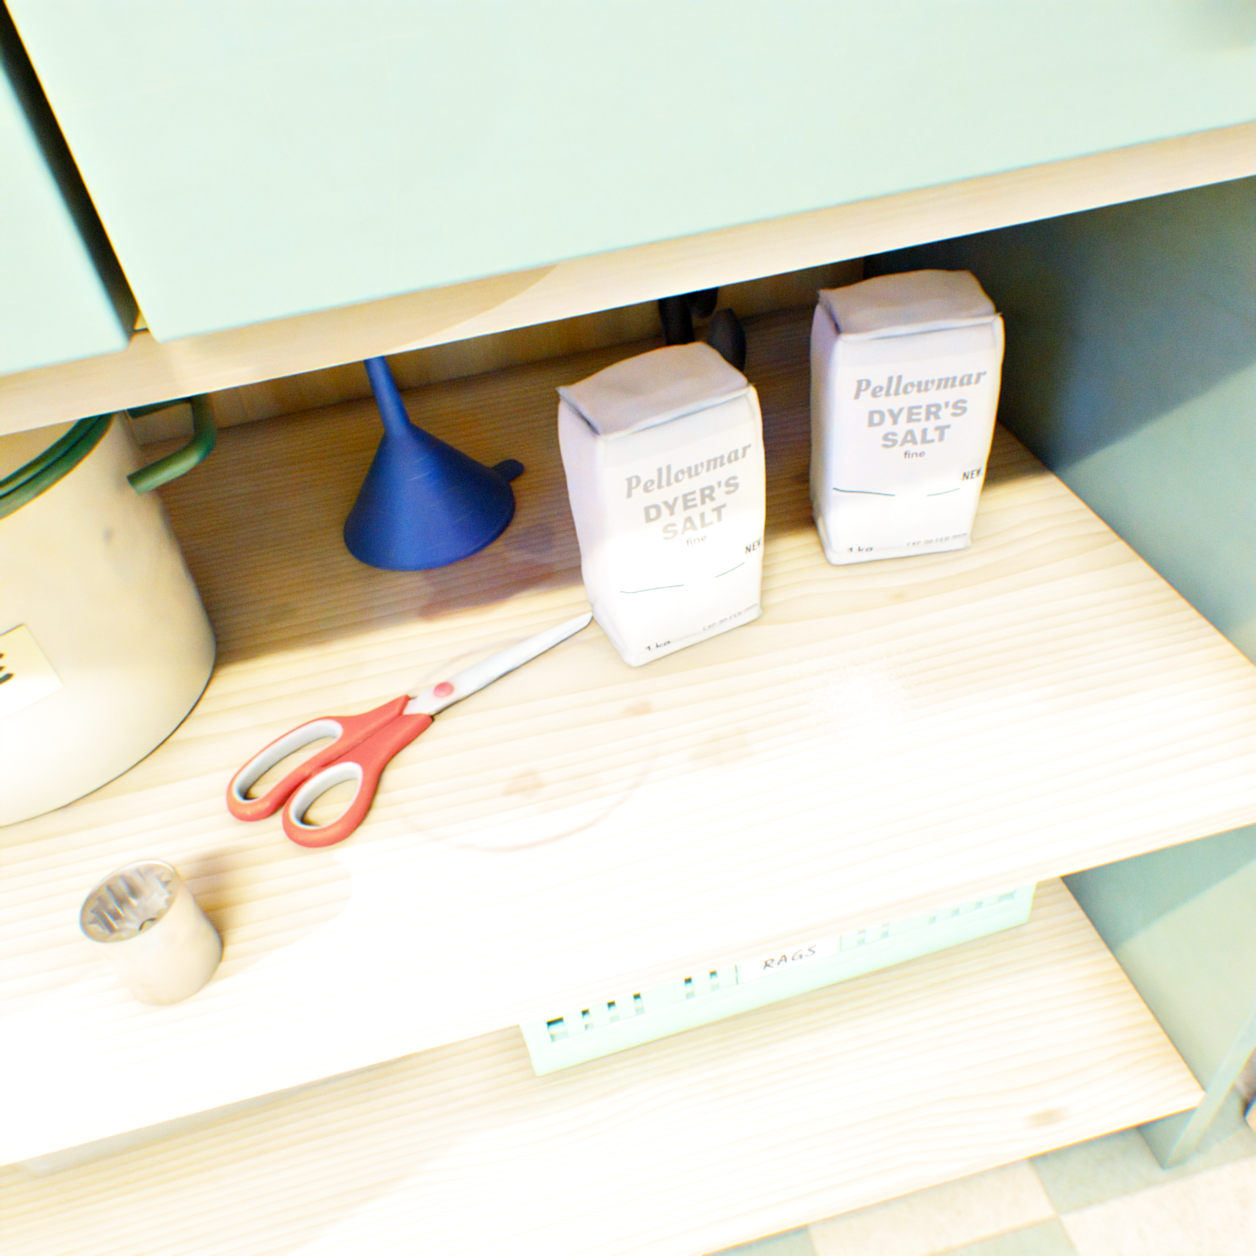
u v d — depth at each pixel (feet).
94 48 0.527
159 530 1.749
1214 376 1.592
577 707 1.757
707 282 0.755
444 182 0.606
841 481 1.820
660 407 1.523
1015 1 0.614
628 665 1.820
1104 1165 2.359
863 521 1.879
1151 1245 2.231
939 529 1.904
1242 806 1.466
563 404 1.614
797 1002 2.328
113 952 1.324
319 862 1.571
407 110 0.577
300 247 0.610
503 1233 2.038
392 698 1.826
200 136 0.563
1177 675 1.657
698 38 0.588
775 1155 2.089
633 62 0.588
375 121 0.577
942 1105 2.125
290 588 2.106
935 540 1.921
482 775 1.665
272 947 1.466
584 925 1.435
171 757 1.778
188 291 0.612
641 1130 2.156
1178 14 0.640
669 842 1.525
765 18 0.589
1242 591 1.643
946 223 0.768
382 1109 2.252
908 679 1.718
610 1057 2.282
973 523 1.921
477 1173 2.129
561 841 1.548
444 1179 2.127
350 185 0.595
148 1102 1.317
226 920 1.510
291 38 0.544
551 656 1.861
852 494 1.837
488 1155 2.154
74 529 1.527
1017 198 0.768
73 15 0.517
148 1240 2.104
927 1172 2.033
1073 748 1.570
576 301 0.741
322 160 0.584
